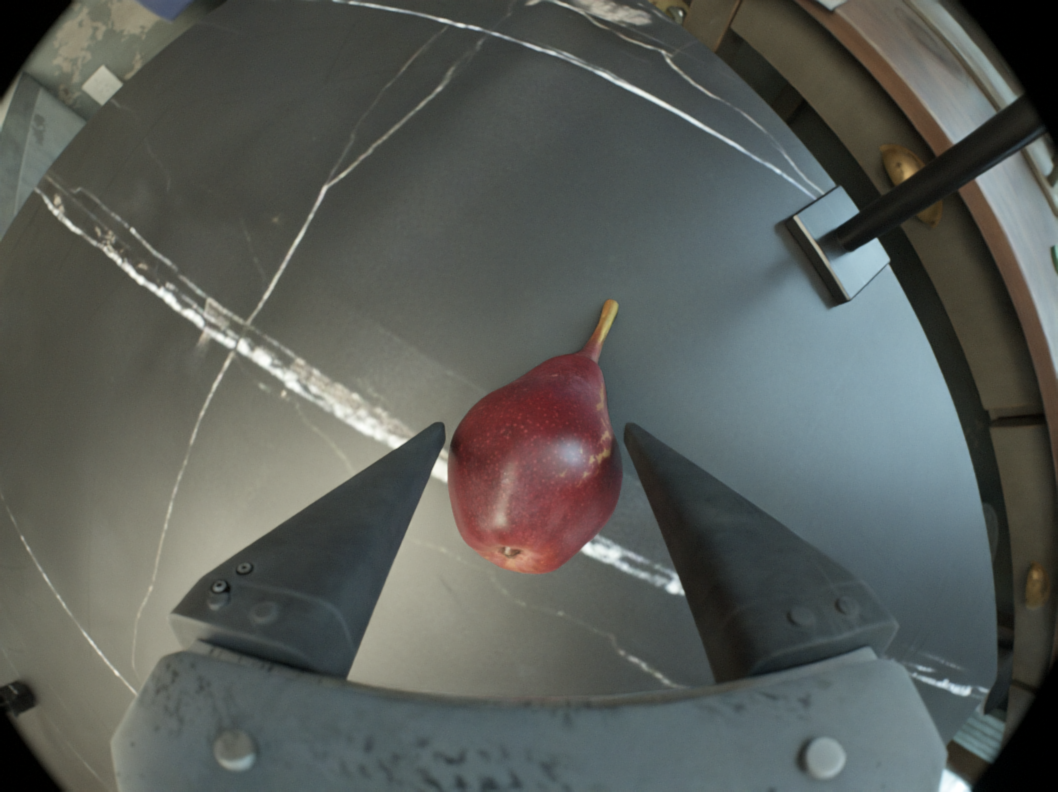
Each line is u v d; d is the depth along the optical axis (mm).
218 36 227
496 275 206
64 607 188
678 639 191
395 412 200
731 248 207
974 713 699
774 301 205
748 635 56
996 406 288
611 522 196
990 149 75
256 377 202
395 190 210
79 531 194
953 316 312
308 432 200
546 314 204
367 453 199
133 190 214
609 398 201
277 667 53
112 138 220
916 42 196
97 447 199
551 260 206
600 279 205
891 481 196
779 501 196
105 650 186
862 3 198
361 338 203
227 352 203
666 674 189
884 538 194
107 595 190
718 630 64
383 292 205
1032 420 240
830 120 330
